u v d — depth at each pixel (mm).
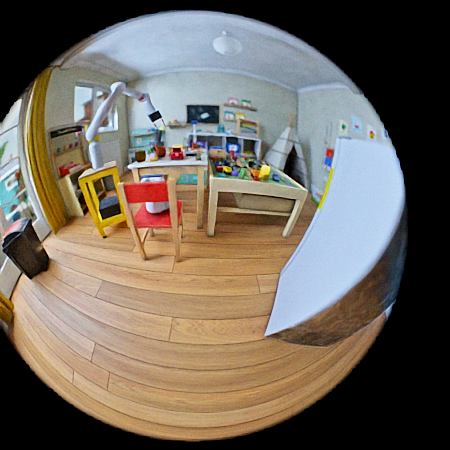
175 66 1352
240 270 803
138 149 2472
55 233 995
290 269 586
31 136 360
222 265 841
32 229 576
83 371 206
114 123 1962
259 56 639
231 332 504
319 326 224
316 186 1829
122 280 735
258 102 1837
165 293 688
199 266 840
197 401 204
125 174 2649
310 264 382
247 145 2537
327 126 1041
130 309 592
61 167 959
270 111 1912
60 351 231
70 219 1293
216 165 1024
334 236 264
